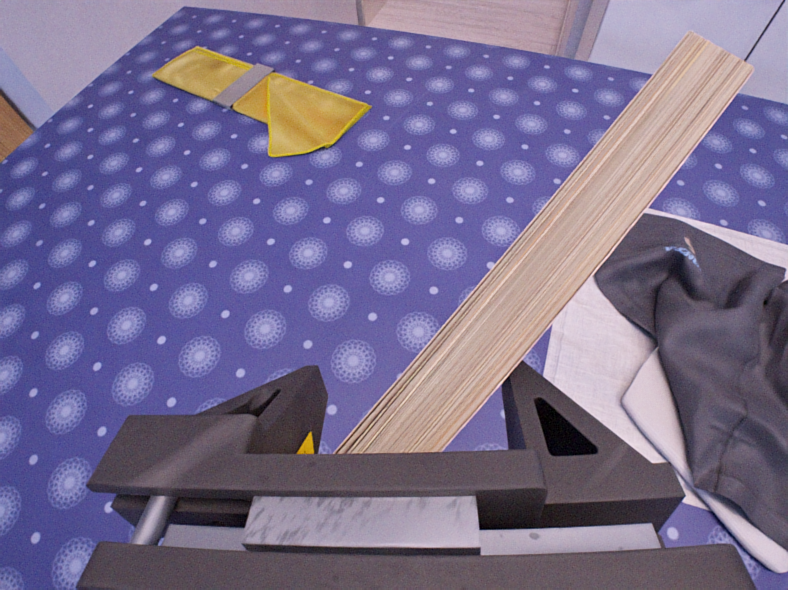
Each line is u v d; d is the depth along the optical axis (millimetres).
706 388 317
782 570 272
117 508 80
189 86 642
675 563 53
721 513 297
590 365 378
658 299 390
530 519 72
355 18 2144
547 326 110
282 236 478
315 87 624
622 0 678
